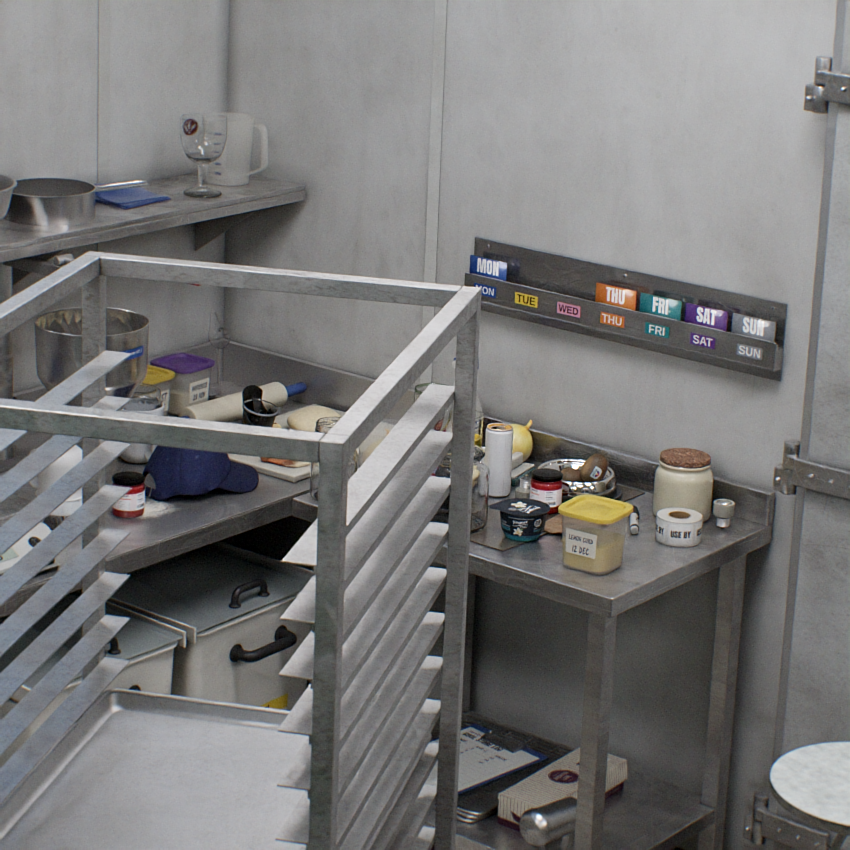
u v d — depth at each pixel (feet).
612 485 16.239
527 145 16.659
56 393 9.689
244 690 16.384
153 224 16.750
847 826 12.706
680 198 15.940
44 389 17.404
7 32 16.507
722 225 15.772
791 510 15.852
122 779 9.988
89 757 10.178
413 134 17.286
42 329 15.687
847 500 15.206
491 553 15.198
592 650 14.840
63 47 16.946
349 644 8.868
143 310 18.132
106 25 17.221
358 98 17.550
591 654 14.851
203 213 17.129
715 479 16.107
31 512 9.511
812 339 15.142
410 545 9.394
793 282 15.511
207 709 10.608
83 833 9.505
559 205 16.583
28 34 16.662
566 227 16.581
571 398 16.835
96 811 9.695
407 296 9.886
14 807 9.628
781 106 15.317
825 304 15.037
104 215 16.669
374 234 17.702
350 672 8.616
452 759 10.386
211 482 16.130
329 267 18.047
